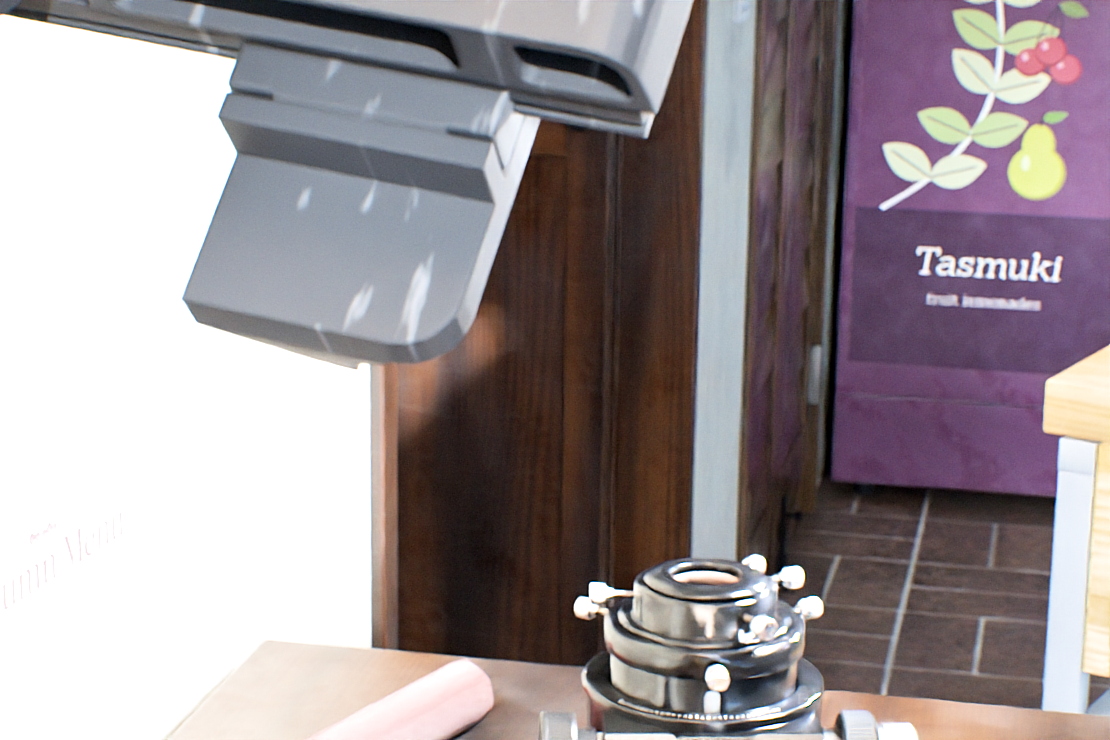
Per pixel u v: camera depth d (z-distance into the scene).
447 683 1.193
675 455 2.959
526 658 2.955
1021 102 4.414
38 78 1.044
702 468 3.133
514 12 0.231
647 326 2.926
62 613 0.851
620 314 2.929
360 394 1.559
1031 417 4.555
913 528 4.482
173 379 1.227
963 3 4.391
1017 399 4.552
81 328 1.107
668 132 2.861
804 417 4.436
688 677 1.046
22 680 0.827
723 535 3.385
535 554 2.917
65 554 0.850
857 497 4.670
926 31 4.417
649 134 2.866
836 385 4.619
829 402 4.861
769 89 3.623
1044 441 4.562
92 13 0.252
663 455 2.963
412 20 0.232
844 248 4.549
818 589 4.136
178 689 1.265
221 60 1.265
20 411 1.048
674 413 2.946
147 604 1.213
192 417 1.257
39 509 0.828
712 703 1.052
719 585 1.064
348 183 0.249
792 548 4.354
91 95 1.101
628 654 1.060
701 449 3.112
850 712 1.053
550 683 1.279
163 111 1.189
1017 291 4.501
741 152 3.294
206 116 1.248
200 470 1.275
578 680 1.284
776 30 3.695
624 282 2.918
